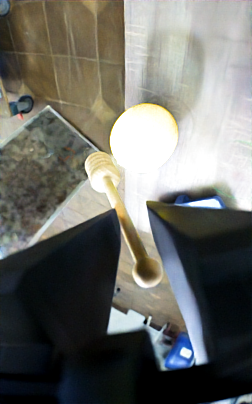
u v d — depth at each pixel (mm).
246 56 162
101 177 159
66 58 1106
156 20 175
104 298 83
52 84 1284
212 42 167
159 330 3952
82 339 63
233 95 193
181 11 160
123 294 3586
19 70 1313
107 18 854
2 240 1085
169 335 3890
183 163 283
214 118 220
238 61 168
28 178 1227
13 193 1169
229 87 189
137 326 3894
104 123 1325
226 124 218
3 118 1782
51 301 53
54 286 55
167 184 323
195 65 191
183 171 292
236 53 164
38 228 1183
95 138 1452
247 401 3082
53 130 1389
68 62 1120
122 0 767
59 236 75
